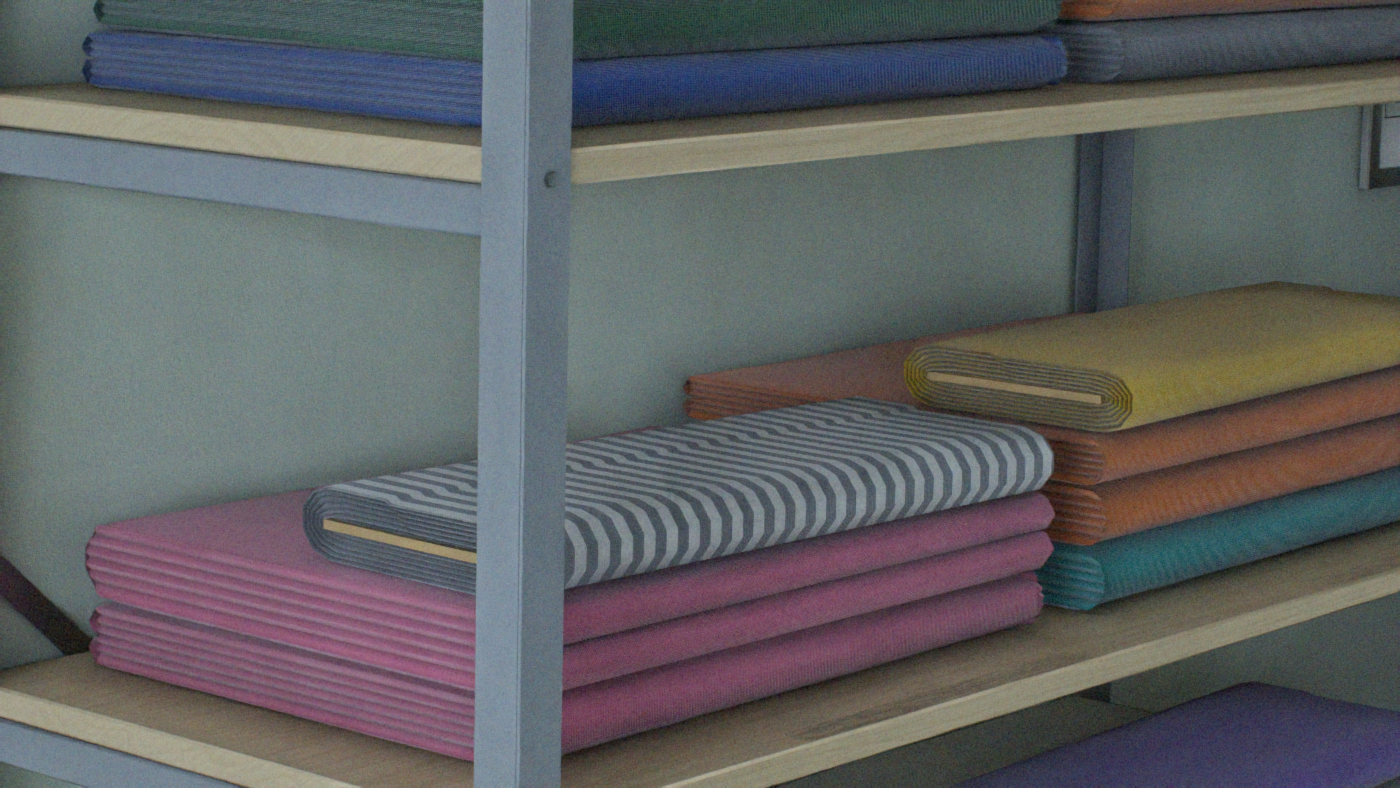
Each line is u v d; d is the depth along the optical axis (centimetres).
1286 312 283.7
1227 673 352.9
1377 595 270.9
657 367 280.4
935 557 239.3
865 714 225.7
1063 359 257.7
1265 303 288.4
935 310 307.9
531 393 194.4
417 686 214.0
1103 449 252.6
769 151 208.2
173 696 226.2
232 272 244.6
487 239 194.5
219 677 225.7
